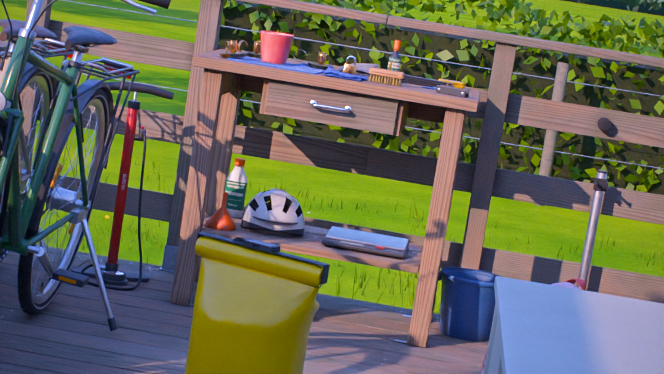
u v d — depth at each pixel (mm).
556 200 5816
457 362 5217
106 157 5015
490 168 5757
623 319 3529
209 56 5334
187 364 3455
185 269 5395
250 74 5262
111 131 5236
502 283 3731
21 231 4471
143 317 5166
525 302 3549
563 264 5842
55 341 4712
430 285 5317
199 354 3409
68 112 4698
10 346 4584
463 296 5516
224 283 3436
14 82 4015
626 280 5826
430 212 5287
